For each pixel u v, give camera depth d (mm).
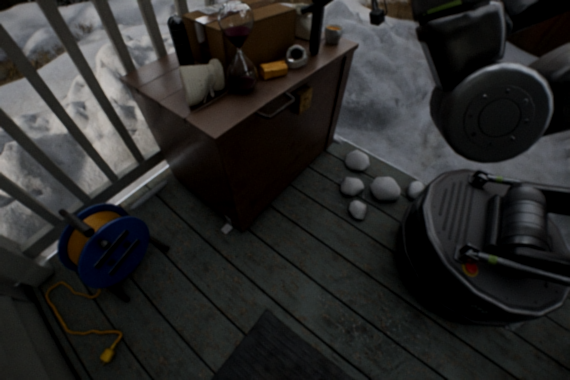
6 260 661
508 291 575
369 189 1076
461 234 672
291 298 811
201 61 681
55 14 490
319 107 866
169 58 719
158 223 965
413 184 1035
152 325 750
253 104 575
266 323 761
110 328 738
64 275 830
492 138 202
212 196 861
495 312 569
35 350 615
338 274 859
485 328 745
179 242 920
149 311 775
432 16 191
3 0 2334
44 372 569
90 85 647
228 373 678
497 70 177
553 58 185
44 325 724
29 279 756
